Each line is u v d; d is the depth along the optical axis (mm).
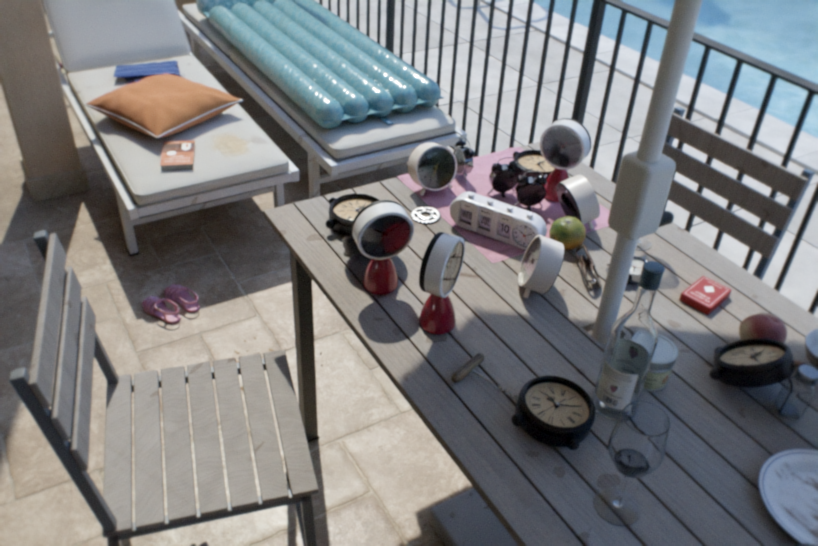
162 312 2547
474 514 1939
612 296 1415
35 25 2786
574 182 1725
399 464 2134
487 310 1524
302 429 1626
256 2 3845
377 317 1492
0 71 2809
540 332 1477
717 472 1221
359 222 1447
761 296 1601
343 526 1965
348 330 2578
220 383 1724
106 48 3410
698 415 1320
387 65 3286
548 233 1756
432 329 1452
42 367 1210
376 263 1520
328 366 2435
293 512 1993
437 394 1332
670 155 2084
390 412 2289
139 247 2907
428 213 1804
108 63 3409
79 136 3600
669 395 1355
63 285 1527
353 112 2960
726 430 1295
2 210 3068
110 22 3442
